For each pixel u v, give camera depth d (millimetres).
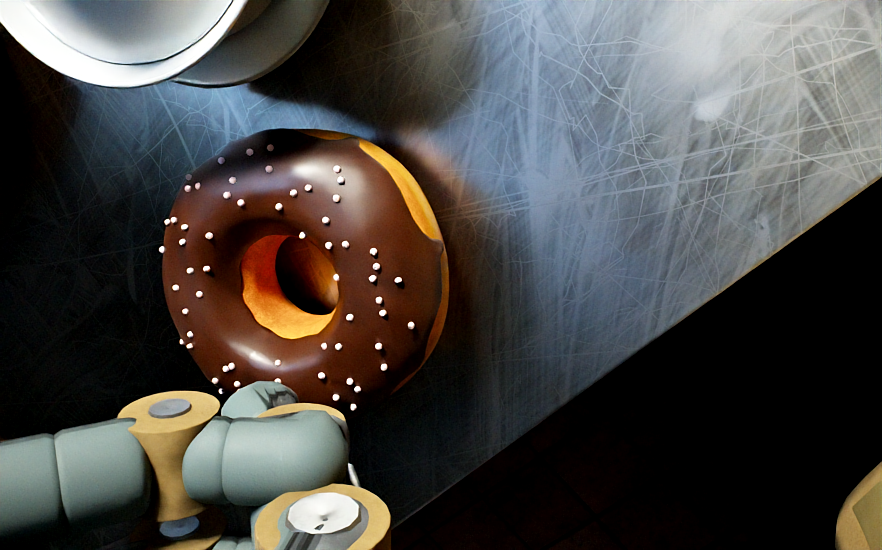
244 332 225
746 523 1174
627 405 1178
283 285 259
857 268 433
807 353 1068
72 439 85
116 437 87
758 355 1091
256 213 207
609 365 230
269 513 84
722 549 1199
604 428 1202
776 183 200
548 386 238
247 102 242
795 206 200
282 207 203
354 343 209
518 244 227
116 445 86
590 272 223
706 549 1210
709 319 1098
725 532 1190
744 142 199
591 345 230
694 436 1158
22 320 303
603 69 205
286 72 235
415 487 266
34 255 291
